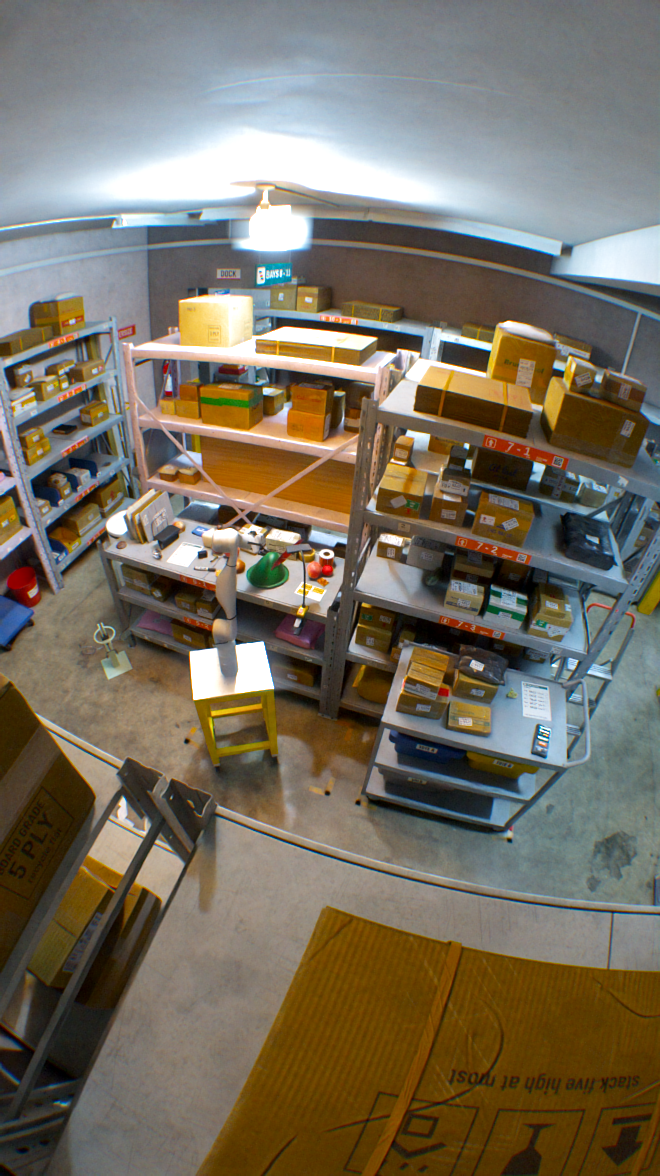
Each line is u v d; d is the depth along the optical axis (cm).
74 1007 53.4
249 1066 29.1
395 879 47.8
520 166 76.5
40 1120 19.9
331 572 259.4
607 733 297.3
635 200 71.4
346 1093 23.4
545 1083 22.9
